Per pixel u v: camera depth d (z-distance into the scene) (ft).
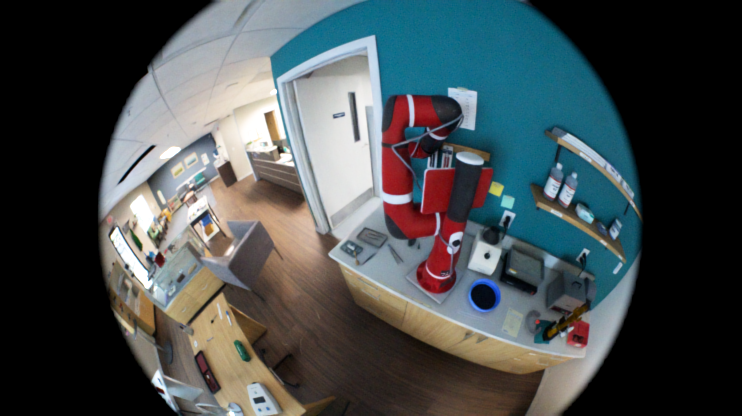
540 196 1.632
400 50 1.846
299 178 6.351
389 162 1.590
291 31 1.931
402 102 1.262
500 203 2.539
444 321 2.455
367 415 2.472
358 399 2.911
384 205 1.947
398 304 3.078
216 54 1.232
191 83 1.603
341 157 6.956
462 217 1.647
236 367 1.757
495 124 1.856
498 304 1.967
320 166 6.283
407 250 3.180
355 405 2.751
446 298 2.353
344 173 7.471
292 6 0.889
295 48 2.599
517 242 2.585
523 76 1.039
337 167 7.004
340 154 6.844
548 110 1.083
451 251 1.962
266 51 2.564
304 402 2.703
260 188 13.289
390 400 2.833
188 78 1.250
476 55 1.283
